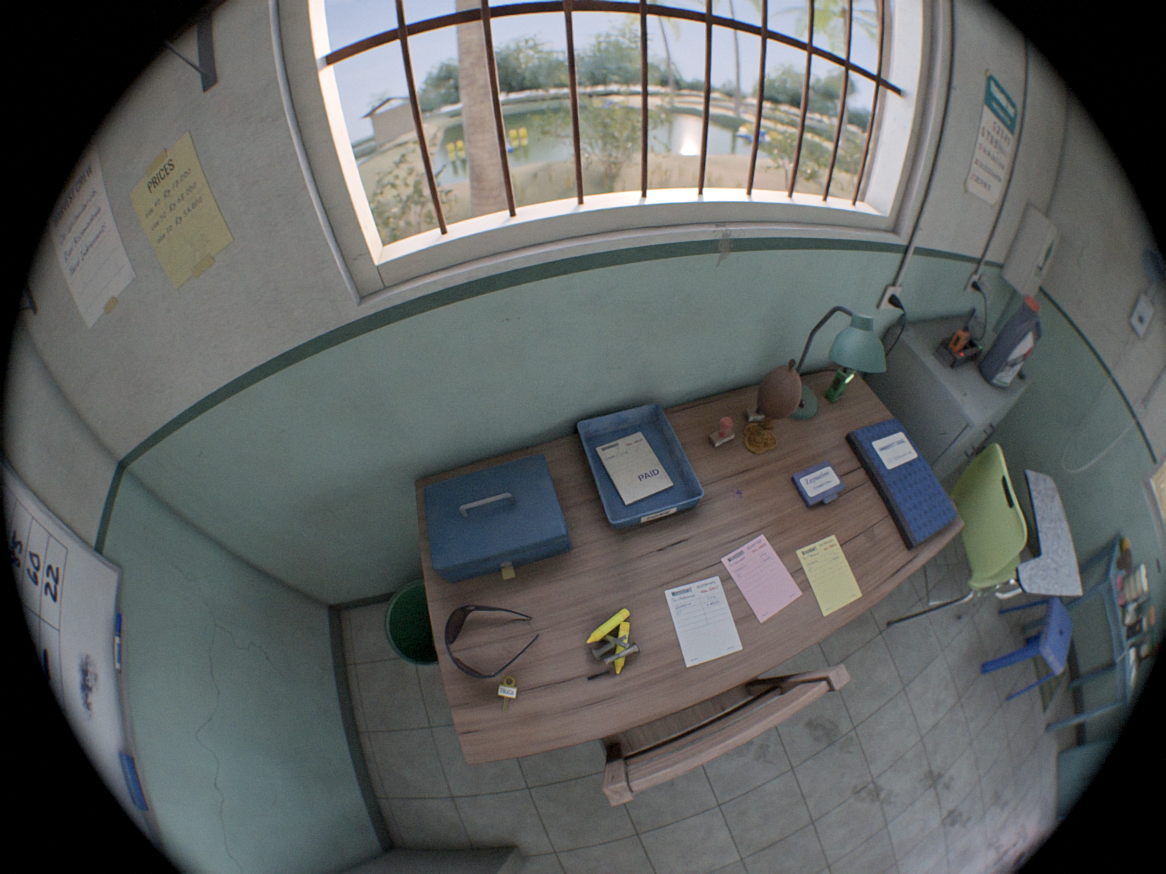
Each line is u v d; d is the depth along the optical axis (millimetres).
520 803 913
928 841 464
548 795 938
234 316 379
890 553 658
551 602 659
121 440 349
